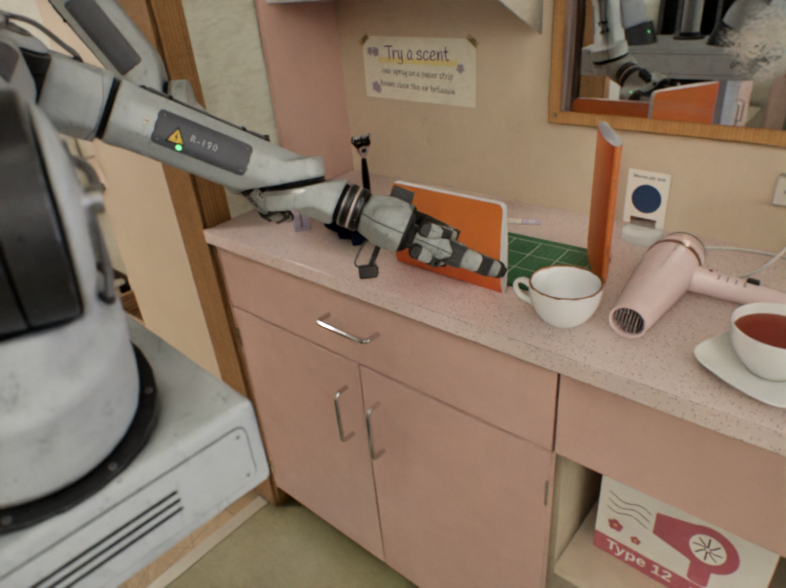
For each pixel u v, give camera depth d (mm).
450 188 1317
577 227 1079
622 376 699
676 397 661
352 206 767
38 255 260
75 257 275
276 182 746
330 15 1307
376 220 745
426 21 1175
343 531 1445
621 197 1068
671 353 729
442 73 1203
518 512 961
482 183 1256
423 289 923
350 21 1301
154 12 1022
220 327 1375
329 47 1329
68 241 271
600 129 861
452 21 1138
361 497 1303
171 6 1040
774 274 875
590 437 790
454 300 886
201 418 413
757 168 905
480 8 1089
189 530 418
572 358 737
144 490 379
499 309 853
